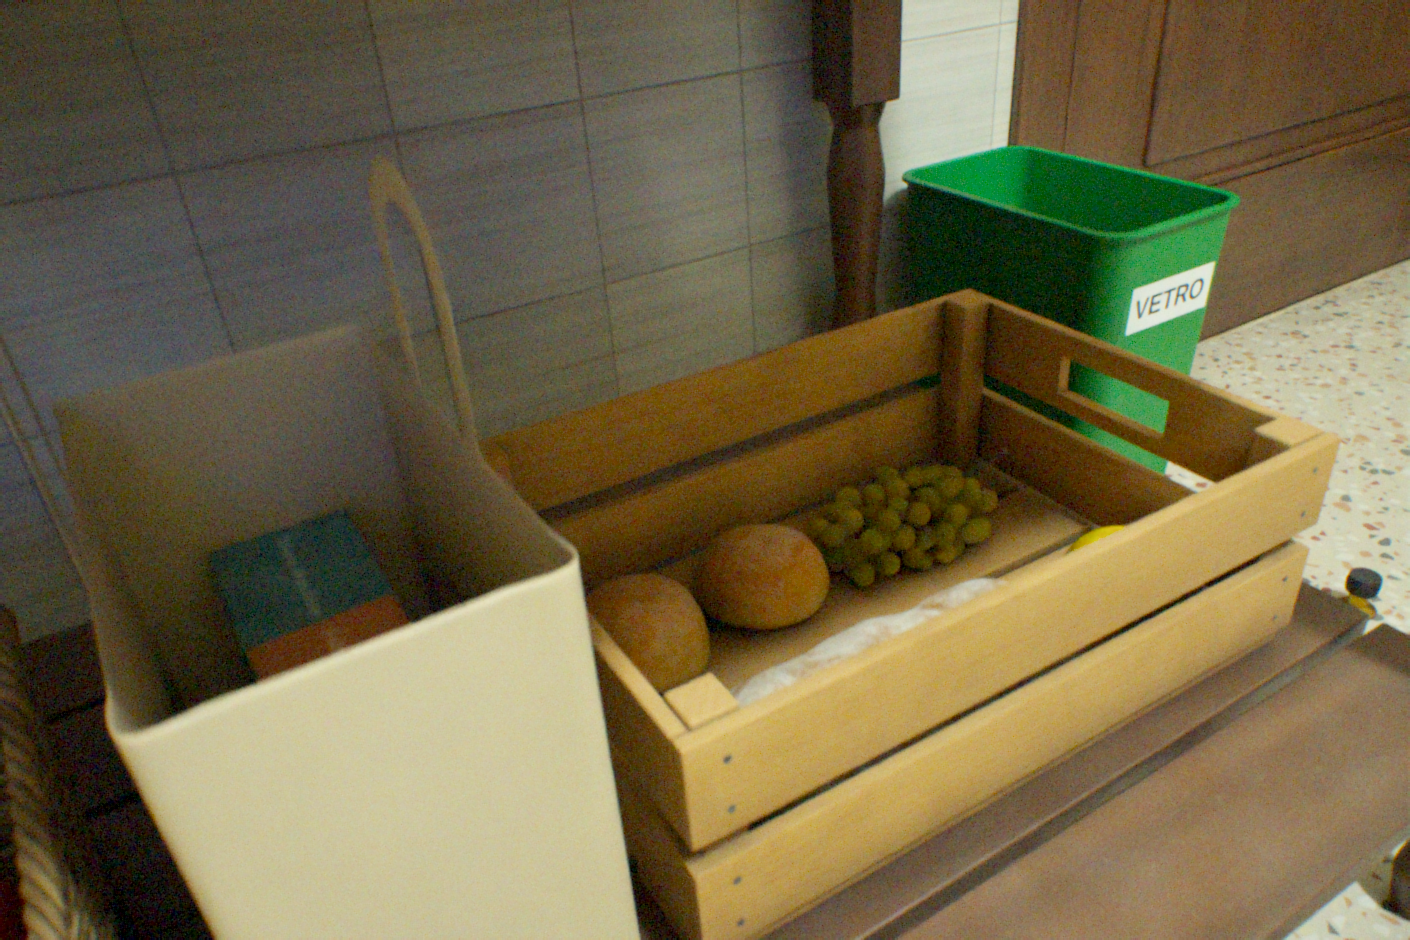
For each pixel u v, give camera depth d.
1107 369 0.694
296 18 0.696
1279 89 1.297
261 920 0.318
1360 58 1.360
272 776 0.300
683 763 0.408
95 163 0.671
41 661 0.722
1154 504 0.697
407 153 0.771
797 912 0.508
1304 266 1.493
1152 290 0.863
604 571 0.720
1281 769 0.574
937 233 0.977
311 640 0.407
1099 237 0.817
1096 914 0.505
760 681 0.562
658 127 0.868
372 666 0.301
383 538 0.567
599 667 0.466
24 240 0.668
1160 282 0.864
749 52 0.883
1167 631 0.568
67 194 0.670
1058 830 0.566
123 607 0.413
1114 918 0.502
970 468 0.839
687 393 0.691
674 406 0.691
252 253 0.743
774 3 0.876
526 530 0.368
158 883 0.555
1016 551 0.740
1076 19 1.046
